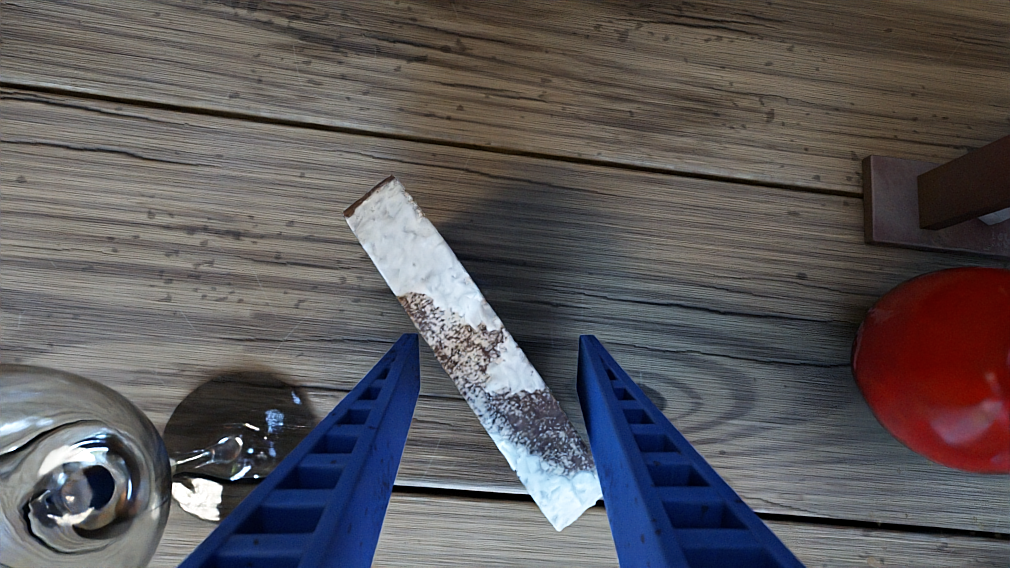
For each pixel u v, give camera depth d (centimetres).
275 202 20.9
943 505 21.5
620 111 23.2
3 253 19.6
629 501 8.5
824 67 24.7
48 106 20.7
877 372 18.0
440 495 19.7
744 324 22.0
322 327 20.2
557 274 21.6
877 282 22.9
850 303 22.6
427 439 19.9
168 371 19.4
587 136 22.9
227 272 20.3
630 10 24.2
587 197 22.3
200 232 20.4
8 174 20.1
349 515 7.7
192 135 21.1
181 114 21.2
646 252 22.1
